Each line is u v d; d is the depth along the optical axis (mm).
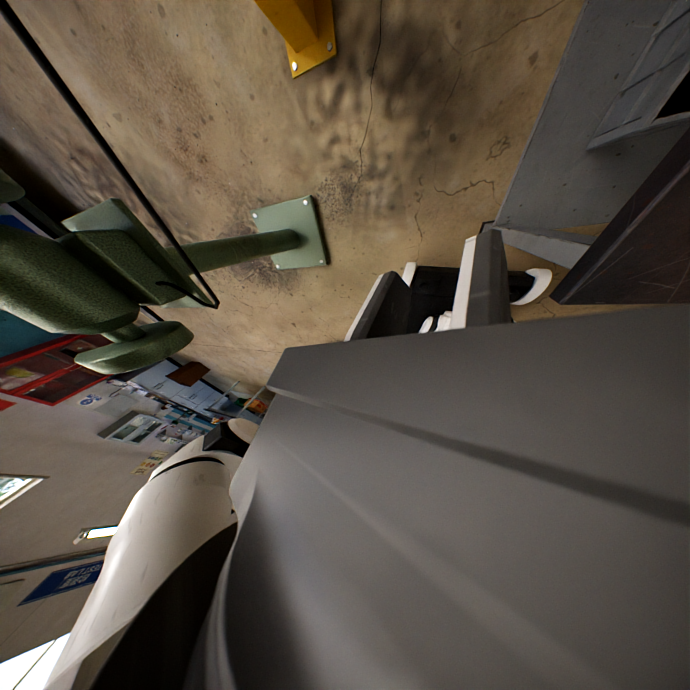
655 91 339
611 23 358
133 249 405
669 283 209
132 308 429
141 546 102
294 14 460
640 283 216
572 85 415
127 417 3598
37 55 185
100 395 3322
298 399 53
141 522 117
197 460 176
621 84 400
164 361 3673
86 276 361
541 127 467
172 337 474
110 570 96
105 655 63
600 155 475
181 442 4506
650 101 345
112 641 66
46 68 191
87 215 391
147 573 90
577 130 456
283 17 462
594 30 367
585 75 403
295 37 513
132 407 3748
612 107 416
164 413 4282
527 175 534
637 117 357
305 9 469
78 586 3392
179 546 102
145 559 96
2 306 317
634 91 376
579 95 422
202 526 116
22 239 296
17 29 174
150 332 498
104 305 381
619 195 516
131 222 372
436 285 831
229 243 654
